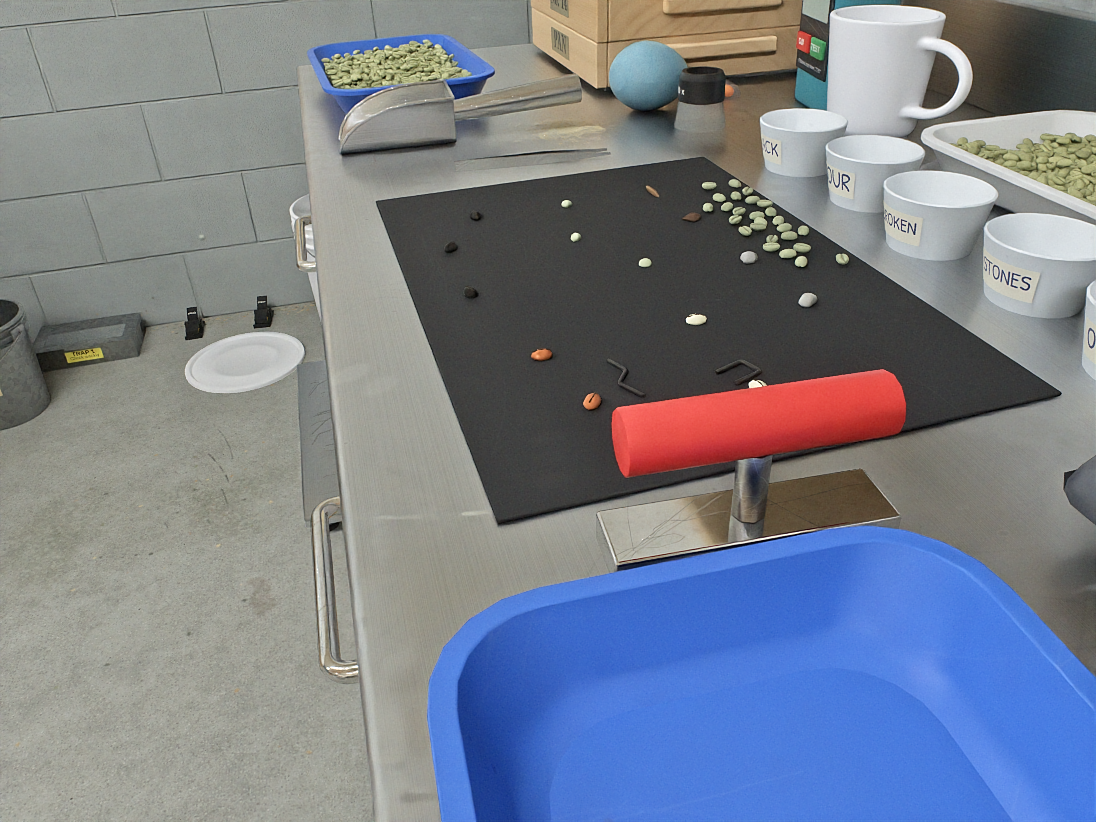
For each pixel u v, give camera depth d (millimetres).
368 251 529
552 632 236
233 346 2322
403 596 283
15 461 1916
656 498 320
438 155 690
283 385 2149
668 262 493
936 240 479
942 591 243
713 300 451
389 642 267
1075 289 413
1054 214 496
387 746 235
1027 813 207
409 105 676
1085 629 260
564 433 354
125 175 2225
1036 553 288
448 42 943
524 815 210
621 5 795
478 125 760
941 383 375
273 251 2435
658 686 243
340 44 950
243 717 1320
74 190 2210
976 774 218
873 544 251
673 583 241
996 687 225
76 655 1435
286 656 1419
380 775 228
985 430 348
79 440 1977
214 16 2091
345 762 1248
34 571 1611
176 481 1832
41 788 1225
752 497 281
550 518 313
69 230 2258
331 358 419
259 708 1333
